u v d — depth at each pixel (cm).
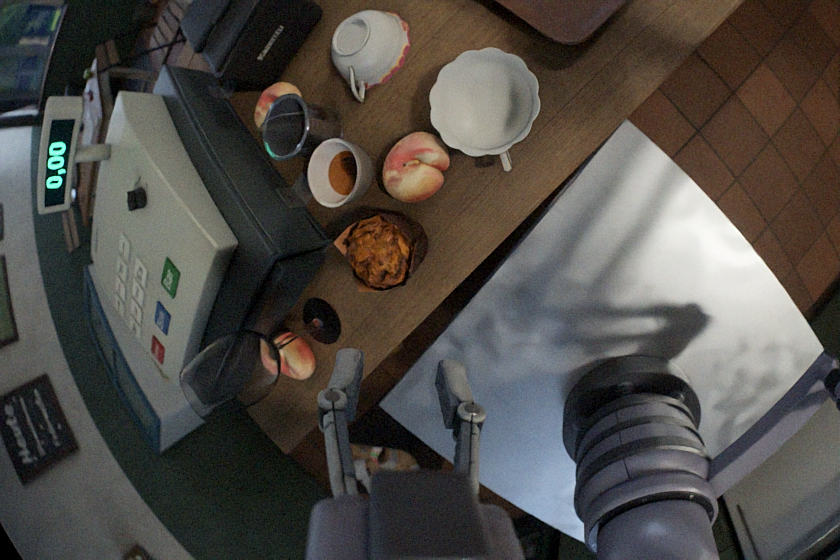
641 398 36.8
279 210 36.9
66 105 15.0
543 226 43.9
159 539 72.1
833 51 85.8
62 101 14.3
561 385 47.3
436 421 52.8
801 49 91.1
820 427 67.9
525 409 49.1
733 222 112.9
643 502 24.2
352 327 43.8
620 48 31.4
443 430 52.9
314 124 33.4
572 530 52.7
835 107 91.8
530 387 48.3
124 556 42.0
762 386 41.0
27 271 70.7
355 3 35.8
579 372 46.4
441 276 39.8
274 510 147.3
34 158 90.0
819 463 58.5
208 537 99.0
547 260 44.5
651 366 40.8
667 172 39.5
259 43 31.5
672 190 39.8
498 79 33.2
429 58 35.5
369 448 107.2
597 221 42.4
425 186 34.8
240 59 30.9
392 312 42.0
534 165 35.6
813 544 37.3
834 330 87.4
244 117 42.1
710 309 41.2
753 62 99.0
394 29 33.2
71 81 117.0
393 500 5.4
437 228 38.9
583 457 34.8
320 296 44.0
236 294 33.8
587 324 45.0
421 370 51.4
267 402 51.8
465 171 37.1
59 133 15.4
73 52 100.7
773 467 73.7
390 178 34.9
